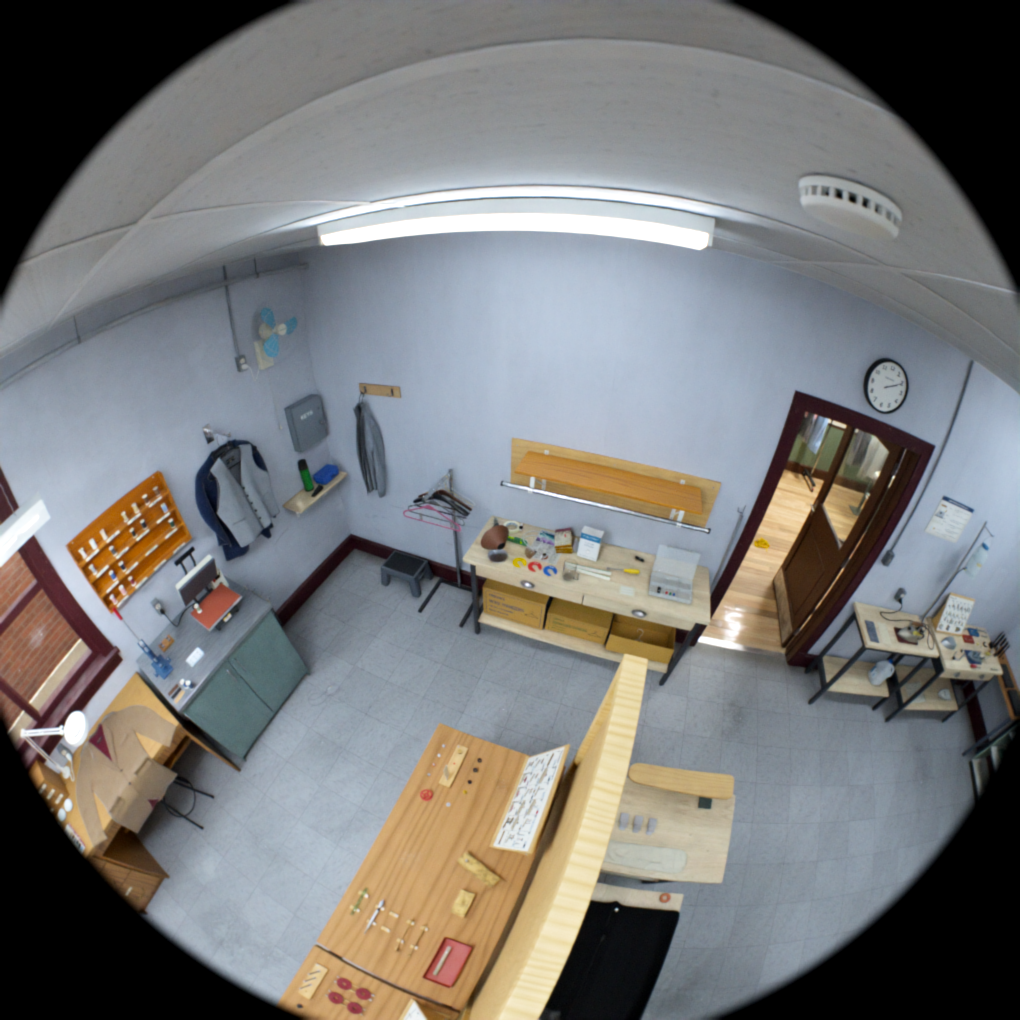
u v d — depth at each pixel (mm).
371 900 897
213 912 926
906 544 1731
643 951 757
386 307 2196
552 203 778
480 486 2745
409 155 391
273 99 142
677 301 1654
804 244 631
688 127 226
